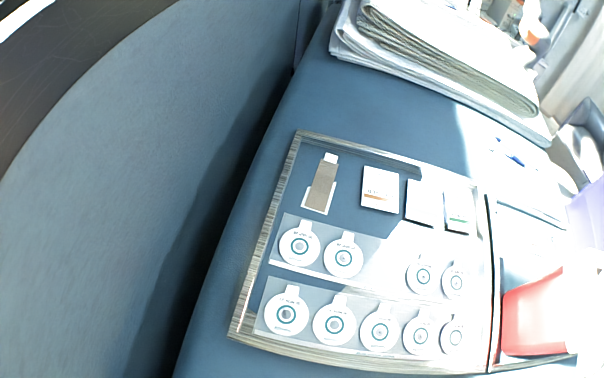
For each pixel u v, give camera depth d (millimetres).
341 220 308
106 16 122
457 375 213
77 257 161
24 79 79
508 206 348
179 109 279
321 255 283
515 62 464
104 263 200
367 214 315
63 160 133
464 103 476
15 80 73
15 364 75
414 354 224
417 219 310
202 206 442
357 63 487
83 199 162
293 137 370
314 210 312
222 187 529
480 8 1531
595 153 1217
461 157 388
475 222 320
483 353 207
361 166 353
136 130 212
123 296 239
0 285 79
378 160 357
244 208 311
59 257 140
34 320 107
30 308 105
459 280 271
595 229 983
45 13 74
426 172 349
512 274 284
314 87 437
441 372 199
